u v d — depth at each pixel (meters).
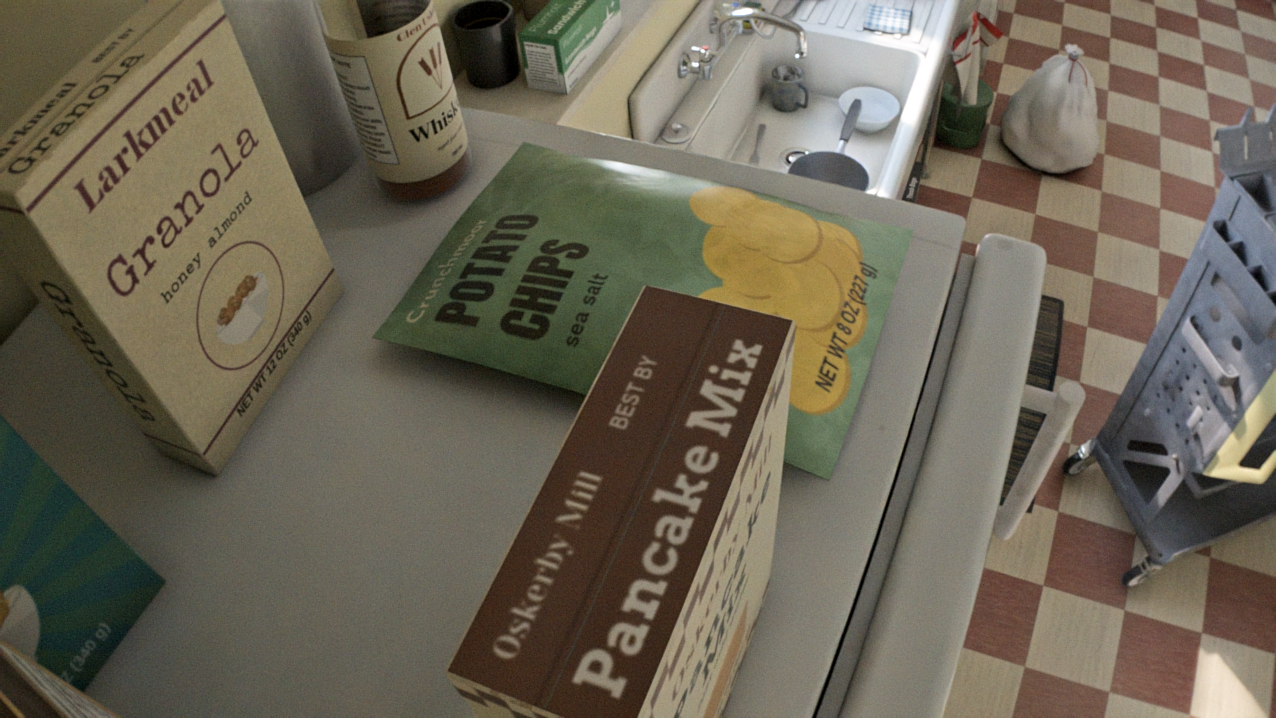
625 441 0.277
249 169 0.512
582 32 1.150
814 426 0.497
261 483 0.541
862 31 2.143
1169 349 1.839
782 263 0.546
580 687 0.230
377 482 0.534
